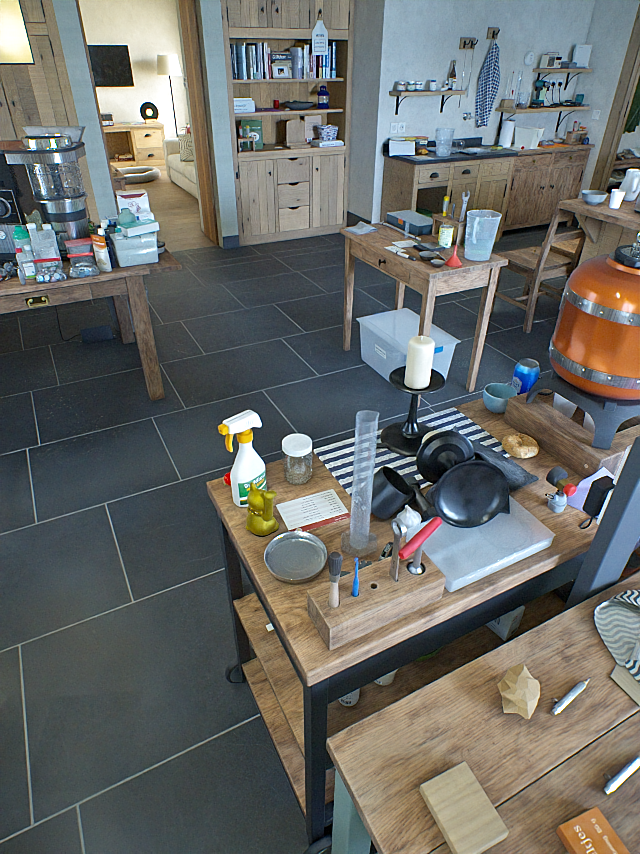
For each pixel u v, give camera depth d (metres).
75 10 4.078
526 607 1.464
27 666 1.817
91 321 4.067
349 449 1.378
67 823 1.453
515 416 1.446
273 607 0.995
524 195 5.785
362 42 4.972
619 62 5.407
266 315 4.183
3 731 1.645
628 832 0.765
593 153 5.891
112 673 1.799
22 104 4.217
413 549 0.923
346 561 1.085
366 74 5.041
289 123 5.315
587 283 1.173
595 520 1.185
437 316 4.193
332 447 1.385
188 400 3.178
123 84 8.741
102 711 1.697
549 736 0.871
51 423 2.975
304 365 3.536
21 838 1.424
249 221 5.510
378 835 0.760
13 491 2.523
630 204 3.320
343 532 1.149
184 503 2.466
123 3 8.293
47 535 2.300
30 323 4.029
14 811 1.474
